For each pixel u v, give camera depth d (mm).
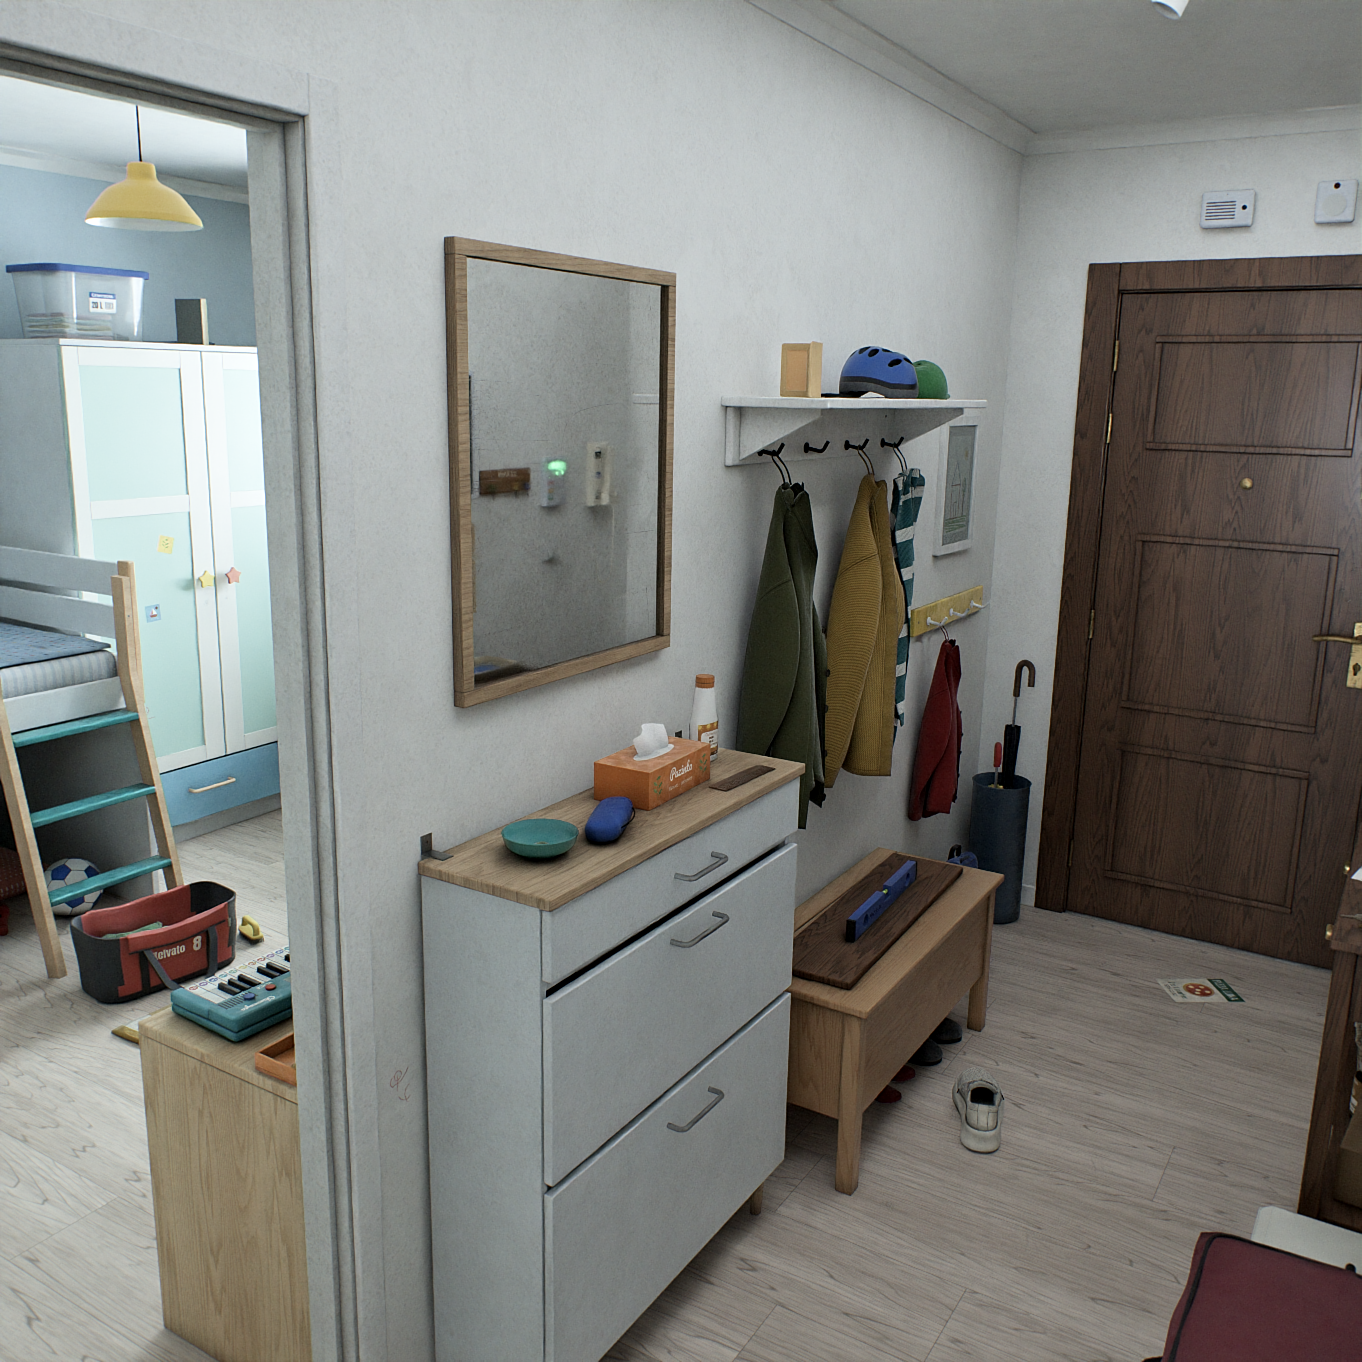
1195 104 3403
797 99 2630
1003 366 3993
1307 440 3614
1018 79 3175
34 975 3661
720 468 2558
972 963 3309
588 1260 2004
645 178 2204
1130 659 3982
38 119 3875
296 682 1730
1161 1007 3596
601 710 2304
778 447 2722
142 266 4881
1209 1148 2920
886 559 3009
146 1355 2238
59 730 3676
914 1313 2378
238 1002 2142
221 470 4622
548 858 1928
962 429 3713
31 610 4215
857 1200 2709
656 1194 2171
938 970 3066
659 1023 2100
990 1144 2884
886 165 3047
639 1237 2139
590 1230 1997
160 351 4344
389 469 1770
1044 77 3150
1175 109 3467
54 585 4118
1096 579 4011
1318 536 3643
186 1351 2249
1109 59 2970
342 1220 1911
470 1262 2013
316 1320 1993
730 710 2731
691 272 2369
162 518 4443
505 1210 1948
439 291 1808
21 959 3760
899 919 3022
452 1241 2028
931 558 3665
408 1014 1957
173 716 4591
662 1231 2208
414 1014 1970
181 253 5019
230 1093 2060
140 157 3151
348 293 1665
